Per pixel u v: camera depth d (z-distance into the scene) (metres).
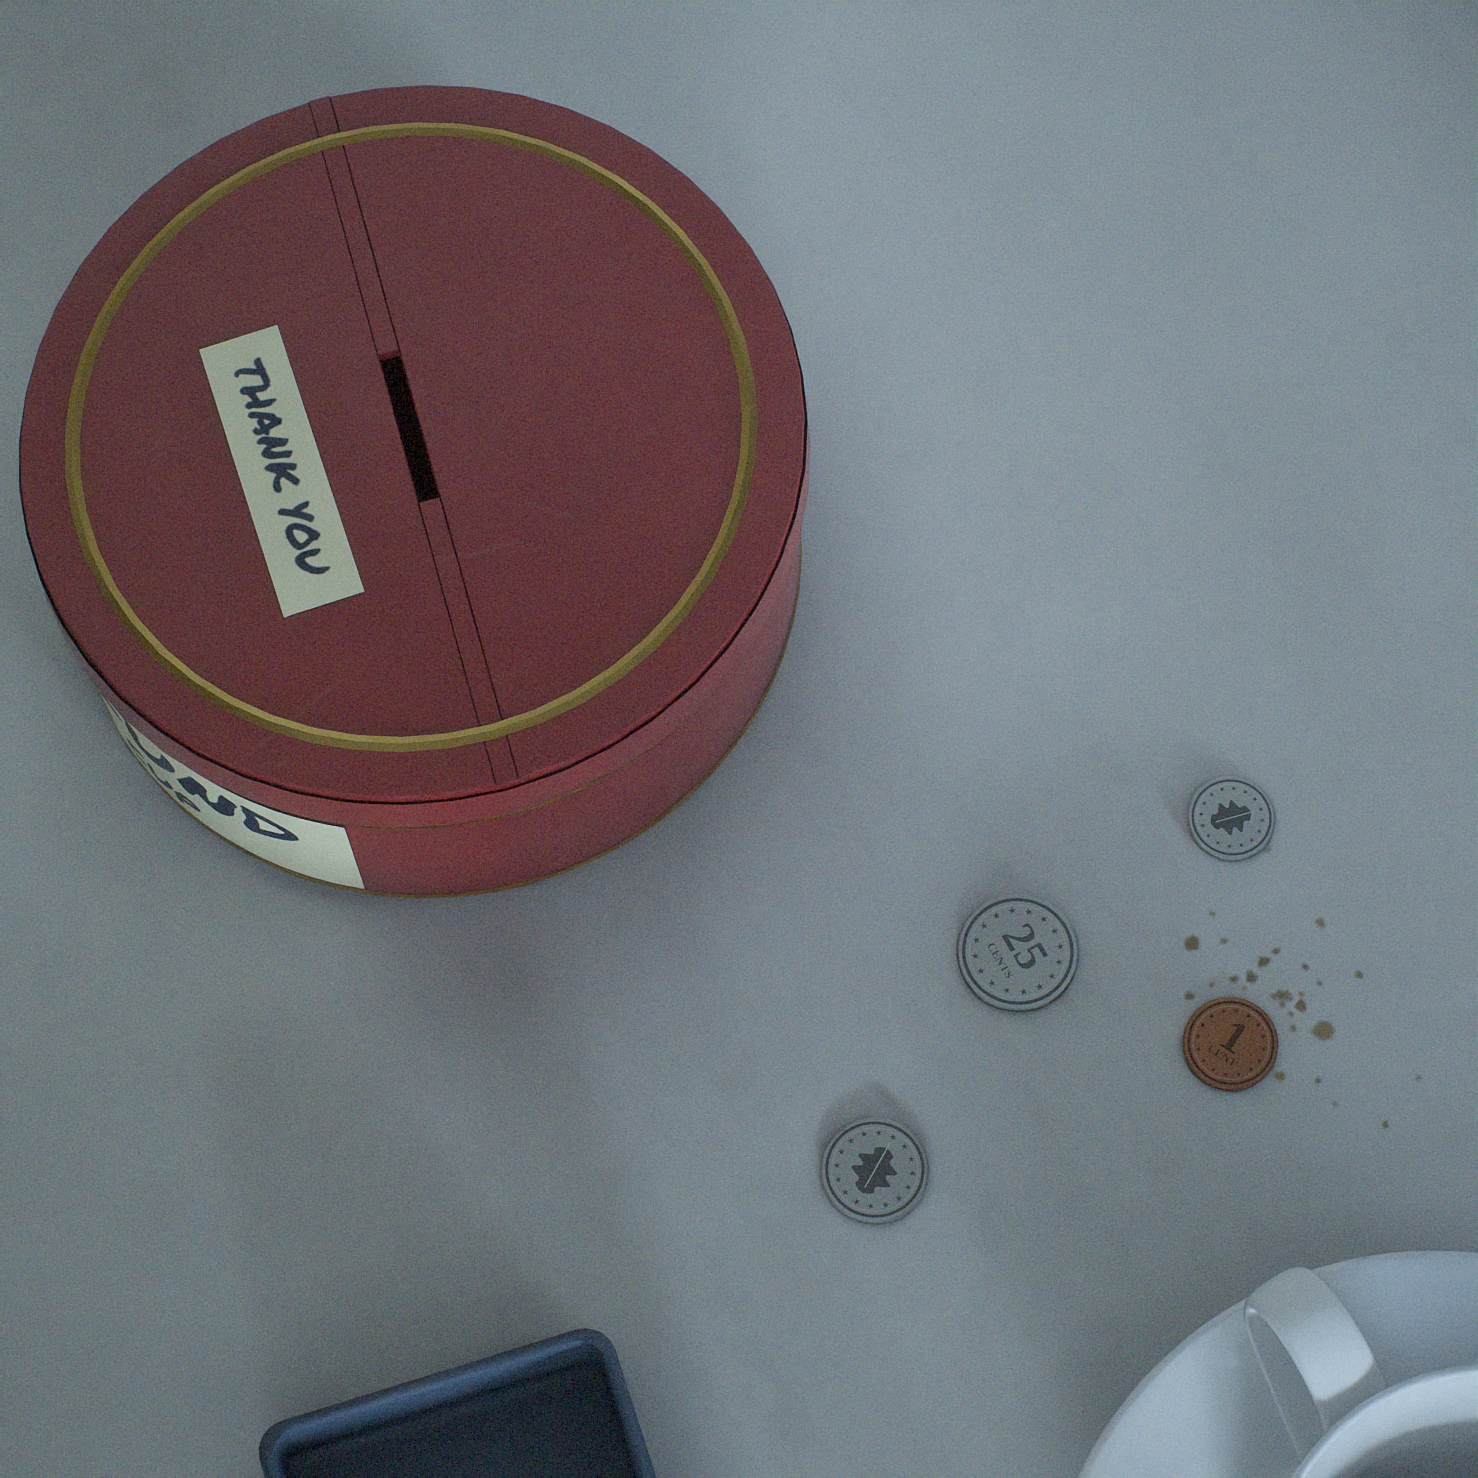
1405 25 0.847
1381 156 0.835
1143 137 0.838
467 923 0.776
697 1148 0.758
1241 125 0.838
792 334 0.754
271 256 0.758
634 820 0.769
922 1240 0.750
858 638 0.796
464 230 0.759
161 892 0.780
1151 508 0.805
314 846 0.752
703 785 0.786
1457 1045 0.762
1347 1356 0.649
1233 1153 0.755
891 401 0.816
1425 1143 0.755
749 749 0.788
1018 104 0.841
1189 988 0.768
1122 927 0.772
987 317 0.823
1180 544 0.802
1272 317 0.821
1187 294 0.823
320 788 0.718
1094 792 0.783
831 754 0.787
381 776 0.718
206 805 0.761
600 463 0.740
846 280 0.827
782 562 0.737
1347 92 0.841
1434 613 0.795
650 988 0.770
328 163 0.766
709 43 0.849
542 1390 0.738
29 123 0.846
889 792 0.784
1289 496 0.806
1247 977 0.768
